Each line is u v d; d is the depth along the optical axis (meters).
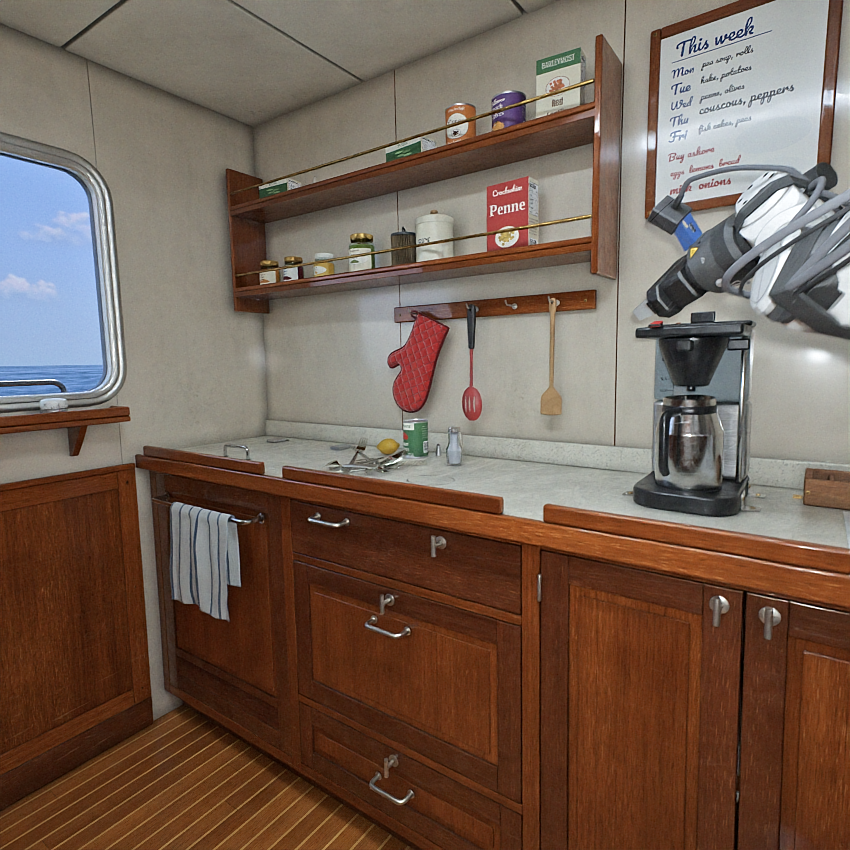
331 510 1.300
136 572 1.749
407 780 1.252
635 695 0.922
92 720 1.666
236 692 1.623
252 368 2.081
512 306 1.465
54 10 1.359
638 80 1.261
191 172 1.847
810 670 0.774
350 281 1.630
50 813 1.475
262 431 2.133
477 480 1.282
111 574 1.691
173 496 1.718
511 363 1.516
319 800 1.490
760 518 0.952
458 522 1.040
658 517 0.966
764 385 1.177
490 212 1.407
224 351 1.979
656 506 1.012
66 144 1.544
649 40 1.240
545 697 1.018
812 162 1.088
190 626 1.730
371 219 1.750
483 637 1.085
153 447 1.670
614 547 0.871
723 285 0.455
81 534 1.616
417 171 1.501
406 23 1.422
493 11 1.380
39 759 1.554
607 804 0.971
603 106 1.184
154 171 1.746
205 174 1.888
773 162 1.123
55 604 1.571
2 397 1.452
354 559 1.272
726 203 1.171
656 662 0.896
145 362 1.749
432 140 1.521
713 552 0.790
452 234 1.518
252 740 1.586
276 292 1.844
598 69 1.166
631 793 0.944
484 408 1.580
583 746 0.987
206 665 1.692
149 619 1.803
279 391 2.094
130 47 1.515
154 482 1.763
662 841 0.922
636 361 1.323
